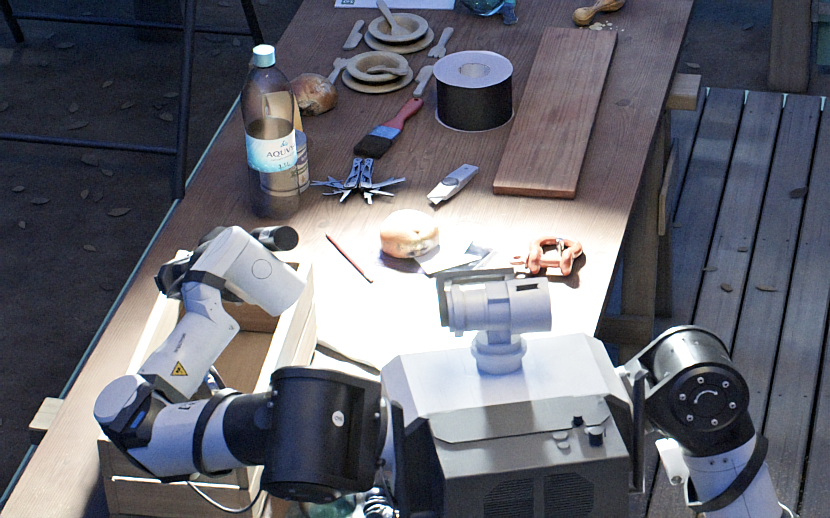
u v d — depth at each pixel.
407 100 4.430
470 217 4.082
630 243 4.660
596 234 4.050
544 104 4.397
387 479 3.389
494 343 2.667
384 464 2.652
